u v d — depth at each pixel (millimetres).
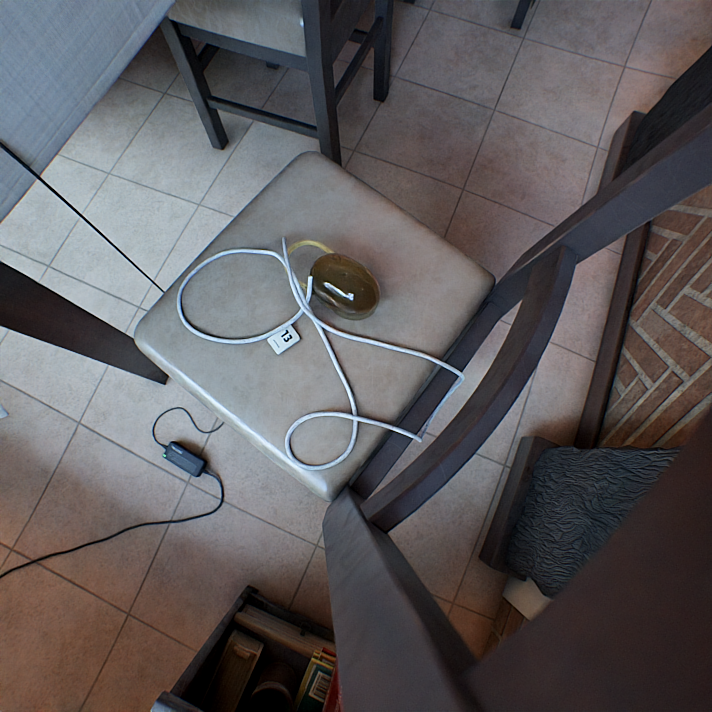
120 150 1133
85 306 1014
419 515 887
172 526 885
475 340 531
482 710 95
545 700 88
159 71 1205
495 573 854
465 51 1209
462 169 1098
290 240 533
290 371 492
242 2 670
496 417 327
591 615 99
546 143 1121
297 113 1153
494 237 1046
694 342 674
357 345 499
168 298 521
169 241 1055
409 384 494
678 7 1231
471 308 518
